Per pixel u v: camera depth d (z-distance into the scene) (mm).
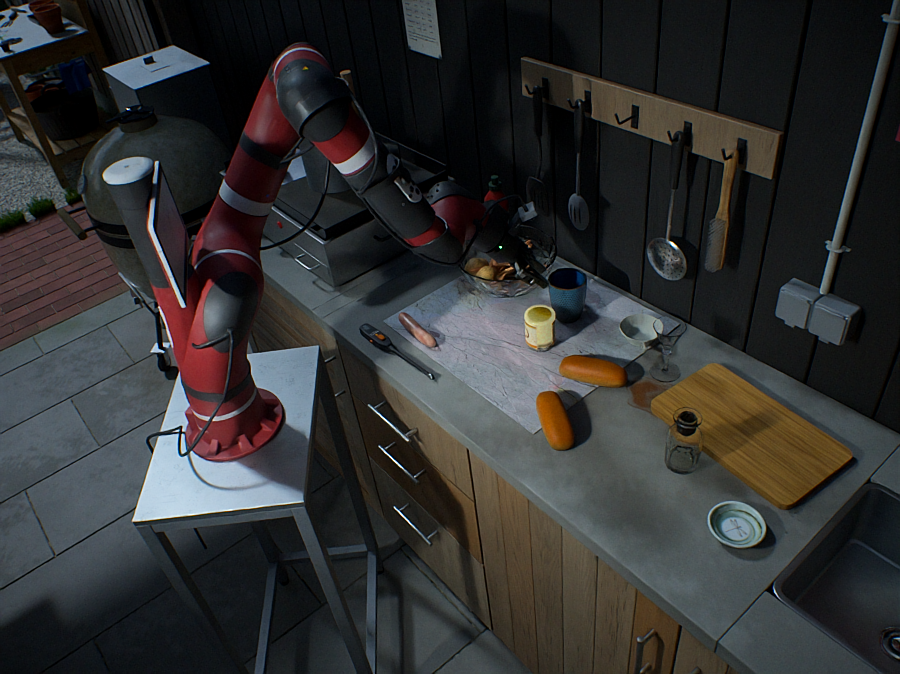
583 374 1594
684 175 1533
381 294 1951
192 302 1342
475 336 1772
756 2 1234
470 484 1666
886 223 1243
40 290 3858
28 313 3705
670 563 1261
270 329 2400
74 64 4433
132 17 4000
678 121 1455
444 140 2161
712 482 1378
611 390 1590
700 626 1170
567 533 1399
